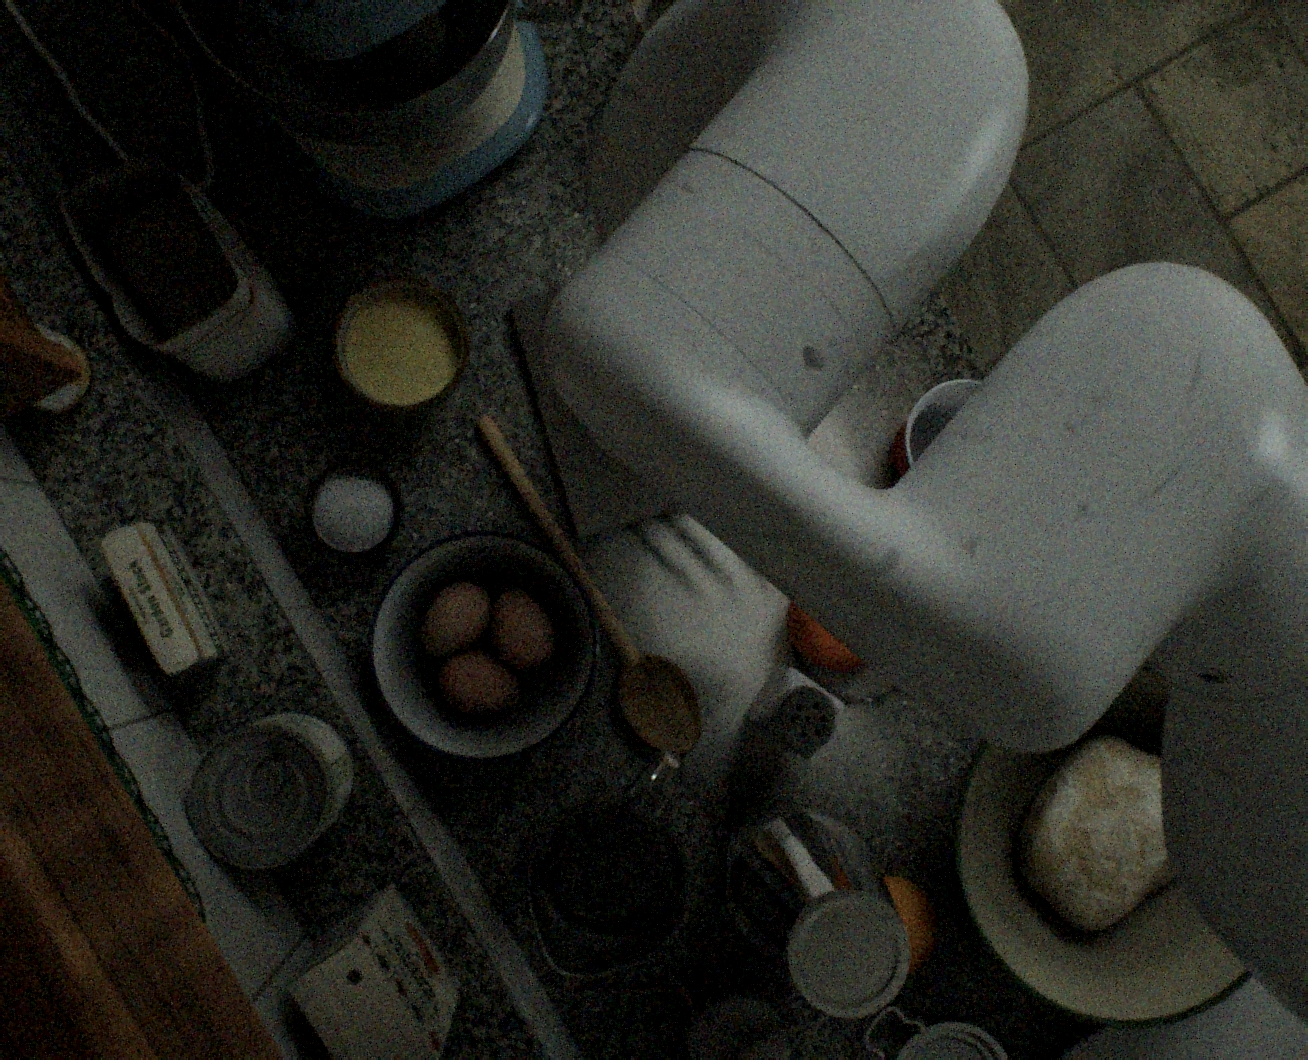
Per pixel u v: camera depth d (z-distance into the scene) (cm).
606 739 97.9
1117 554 35.8
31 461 80.9
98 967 9.0
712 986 97.2
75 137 98.4
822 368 39.5
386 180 96.0
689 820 97.9
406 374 95.9
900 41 39.1
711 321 37.8
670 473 38.9
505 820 97.0
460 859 94.5
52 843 9.3
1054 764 99.0
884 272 39.3
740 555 40.6
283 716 78.0
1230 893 47.6
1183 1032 97.5
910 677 38.0
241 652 81.0
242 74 88.5
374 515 94.8
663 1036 96.7
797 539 36.9
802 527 36.6
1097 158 197.9
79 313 81.8
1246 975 90.9
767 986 97.4
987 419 38.1
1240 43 200.8
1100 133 198.3
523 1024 80.6
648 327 37.8
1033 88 198.0
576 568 97.1
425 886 80.7
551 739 97.6
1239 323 37.2
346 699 89.1
